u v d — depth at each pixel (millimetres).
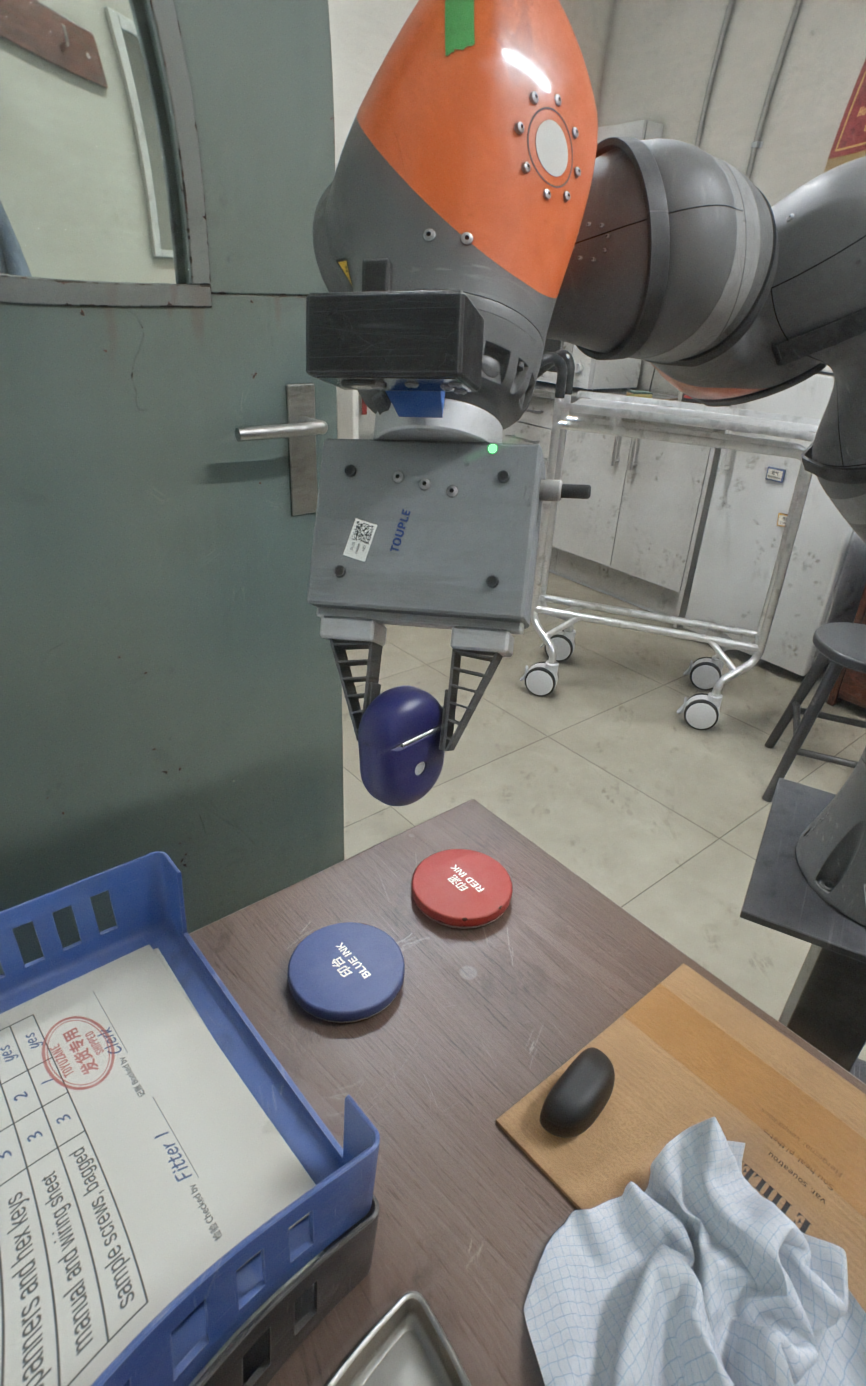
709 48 2895
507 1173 451
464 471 382
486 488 379
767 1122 483
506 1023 547
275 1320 340
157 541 978
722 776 2164
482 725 2339
